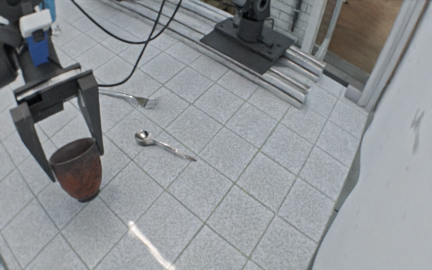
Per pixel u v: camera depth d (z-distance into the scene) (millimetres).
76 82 350
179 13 850
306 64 678
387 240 205
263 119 595
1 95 581
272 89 642
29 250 378
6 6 276
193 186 485
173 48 728
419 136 220
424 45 360
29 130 300
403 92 410
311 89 673
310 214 467
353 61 2316
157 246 414
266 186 496
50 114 369
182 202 464
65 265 375
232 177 502
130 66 670
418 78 362
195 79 656
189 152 528
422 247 143
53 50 353
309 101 645
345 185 1513
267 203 475
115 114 571
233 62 682
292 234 443
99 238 410
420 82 350
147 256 402
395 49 517
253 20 633
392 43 514
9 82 338
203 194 477
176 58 701
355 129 603
